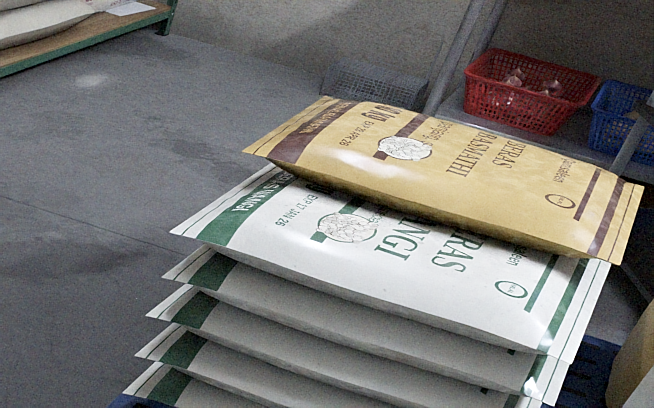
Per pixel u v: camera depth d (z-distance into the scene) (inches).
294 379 65.94
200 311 65.72
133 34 156.07
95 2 144.34
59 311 87.20
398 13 148.79
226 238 62.00
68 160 113.23
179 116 130.89
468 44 147.97
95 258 96.03
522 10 143.74
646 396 63.96
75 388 78.55
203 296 66.99
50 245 96.47
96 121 124.22
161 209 107.39
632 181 138.44
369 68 151.36
